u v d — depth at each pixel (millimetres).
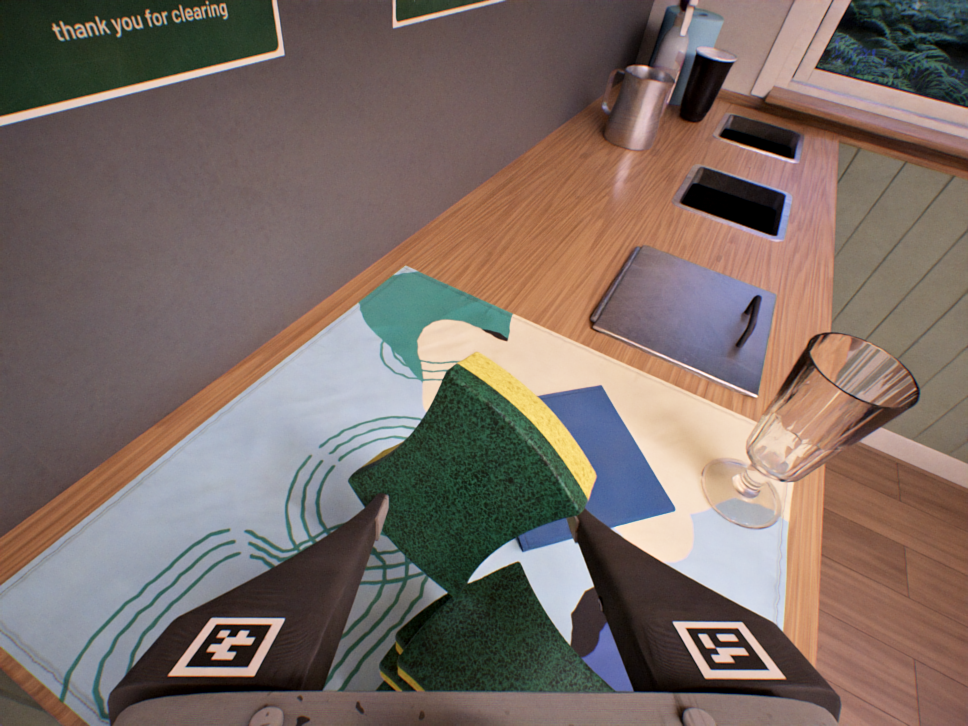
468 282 665
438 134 668
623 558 158
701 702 95
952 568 1504
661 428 530
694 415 549
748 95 1370
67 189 313
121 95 316
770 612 407
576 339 613
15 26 260
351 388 513
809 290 759
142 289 387
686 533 447
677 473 492
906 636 1343
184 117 358
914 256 1404
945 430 1650
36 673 320
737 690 107
